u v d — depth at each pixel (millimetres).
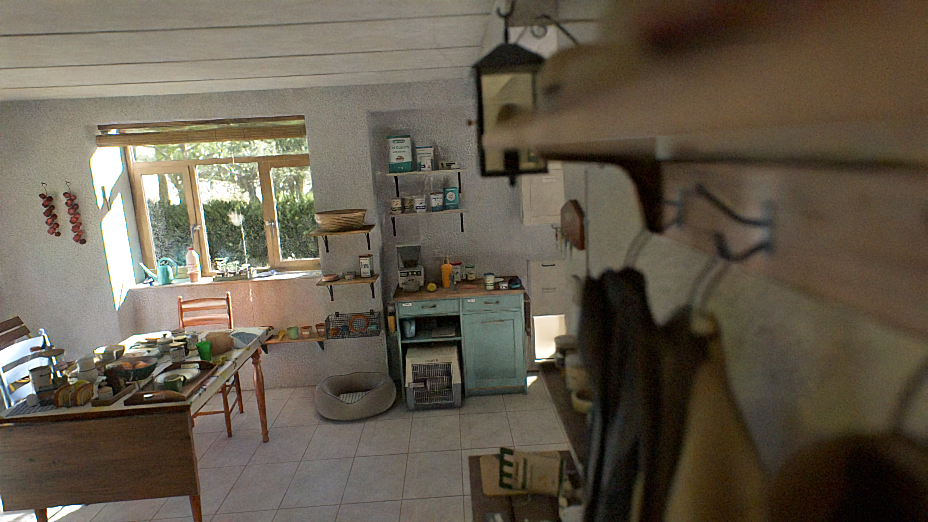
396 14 2208
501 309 4412
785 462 420
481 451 3723
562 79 732
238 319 4861
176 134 4412
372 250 4548
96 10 1953
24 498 2808
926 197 436
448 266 4528
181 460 2795
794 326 661
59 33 2251
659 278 1077
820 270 562
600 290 936
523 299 4391
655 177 976
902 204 459
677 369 646
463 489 3325
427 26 2453
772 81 106
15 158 4369
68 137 4350
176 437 2774
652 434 694
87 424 2752
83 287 4547
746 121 115
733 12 180
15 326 4434
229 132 4389
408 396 4333
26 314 4574
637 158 970
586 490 1028
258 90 4319
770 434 729
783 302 679
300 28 2324
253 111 4345
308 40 2604
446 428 4055
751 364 764
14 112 4312
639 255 1182
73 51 2615
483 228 4775
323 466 3665
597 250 1524
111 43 2478
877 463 403
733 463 636
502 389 4545
